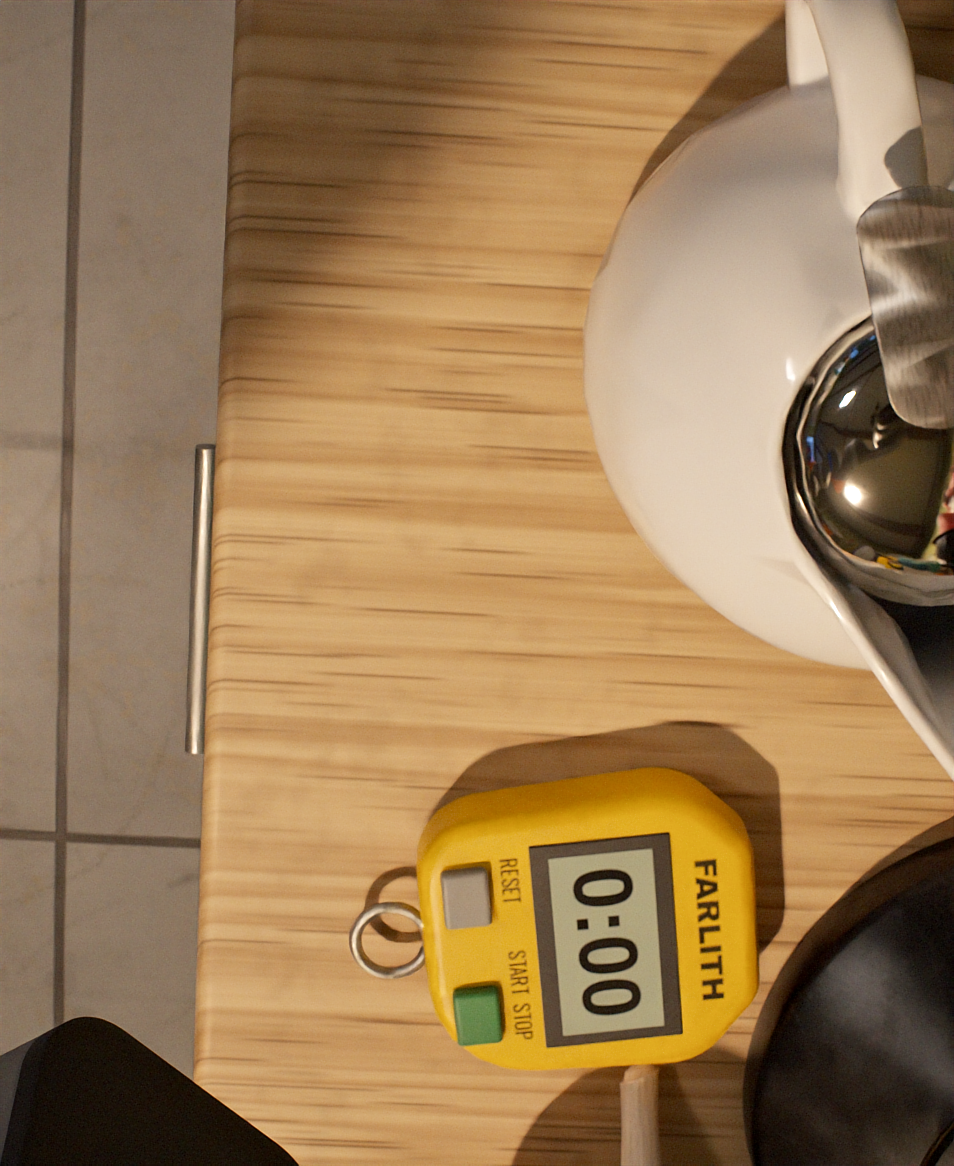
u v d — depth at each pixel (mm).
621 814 536
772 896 565
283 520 531
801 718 552
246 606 536
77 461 1451
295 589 536
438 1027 571
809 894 566
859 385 431
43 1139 125
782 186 455
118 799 1521
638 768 553
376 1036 571
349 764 549
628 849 538
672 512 470
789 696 550
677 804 537
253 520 530
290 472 527
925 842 563
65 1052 130
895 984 548
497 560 536
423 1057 574
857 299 435
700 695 549
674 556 480
